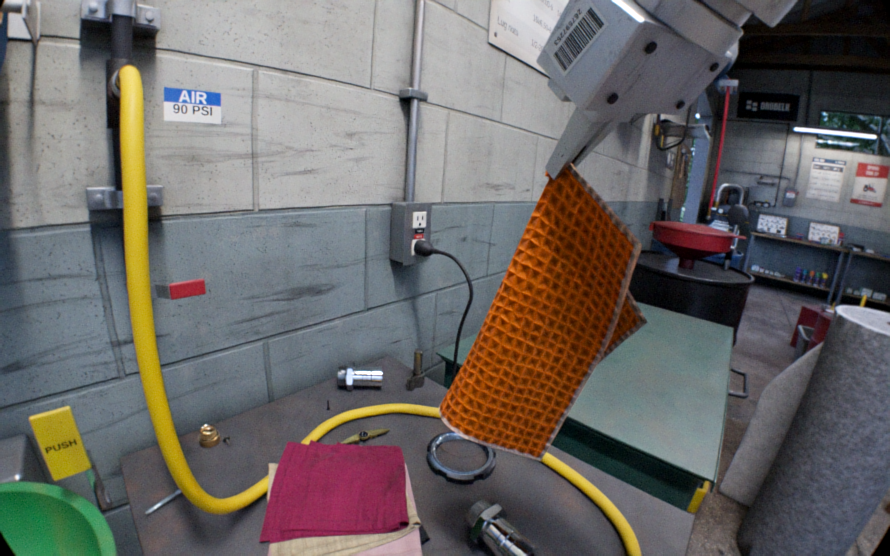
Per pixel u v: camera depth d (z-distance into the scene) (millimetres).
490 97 840
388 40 596
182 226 430
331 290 630
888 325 813
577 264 266
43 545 254
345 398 611
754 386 2310
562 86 176
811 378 1001
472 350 308
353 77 565
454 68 730
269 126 486
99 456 391
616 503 419
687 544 354
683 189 3468
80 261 350
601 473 471
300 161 534
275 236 532
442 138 752
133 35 336
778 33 3698
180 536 325
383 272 713
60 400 351
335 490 402
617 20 141
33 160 295
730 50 1476
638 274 1469
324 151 561
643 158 2032
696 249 1360
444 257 843
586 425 567
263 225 514
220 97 427
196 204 438
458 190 828
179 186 417
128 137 210
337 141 573
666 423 568
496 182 934
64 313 345
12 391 310
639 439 530
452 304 907
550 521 395
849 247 4242
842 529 825
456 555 349
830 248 4315
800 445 964
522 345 286
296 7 466
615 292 236
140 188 218
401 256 689
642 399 639
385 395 630
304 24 482
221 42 409
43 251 319
